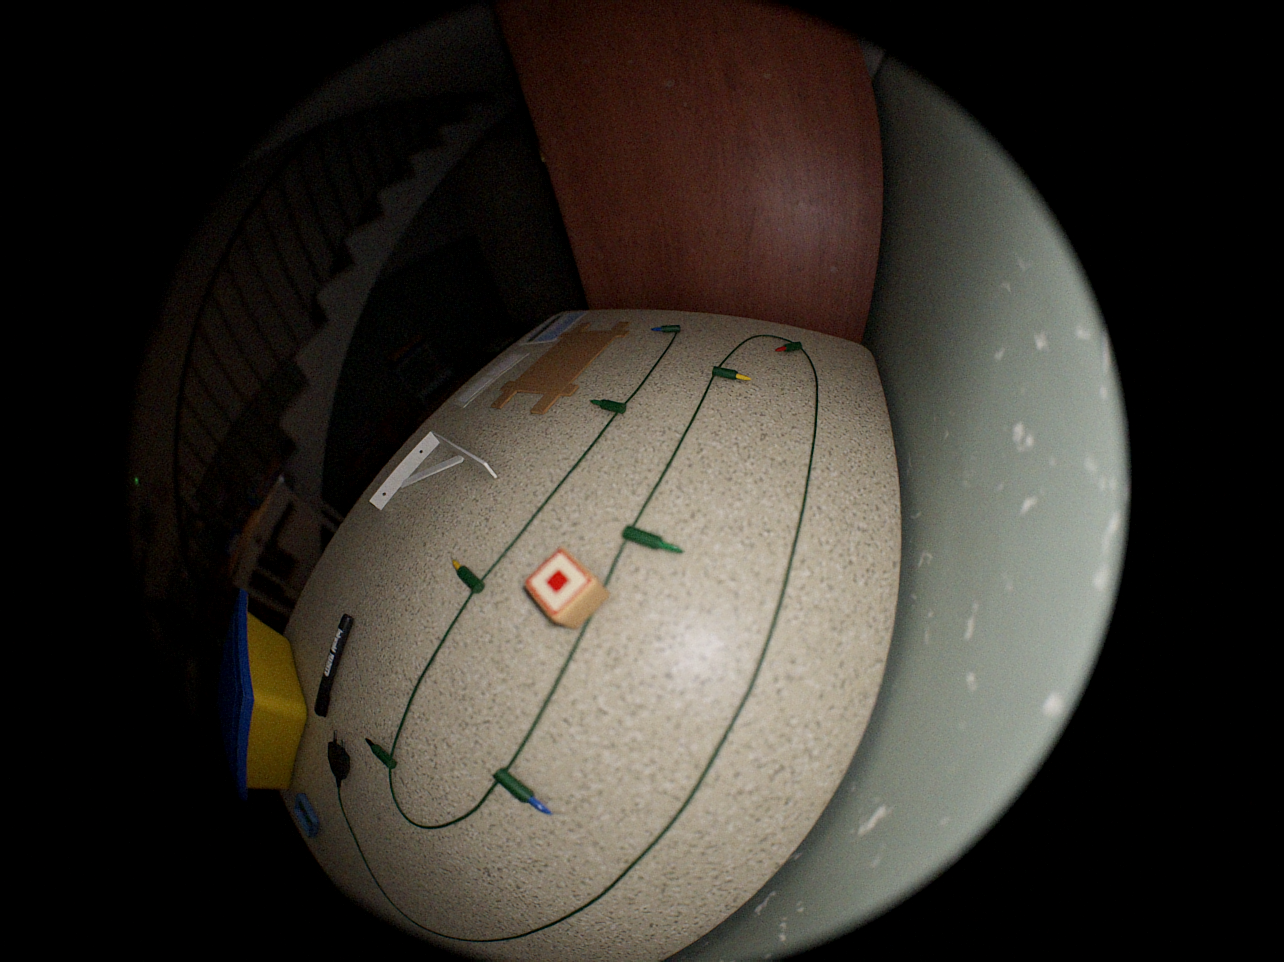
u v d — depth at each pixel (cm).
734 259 34.9
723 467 22.0
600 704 13.5
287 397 102.0
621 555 19.3
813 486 19.2
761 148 17.7
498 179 110.5
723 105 13.5
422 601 19.5
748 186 23.8
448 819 7.6
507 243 157.9
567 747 11.9
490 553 21.3
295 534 81.2
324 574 23.6
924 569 11.4
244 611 10.4
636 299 50.0
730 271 36.9
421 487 28.5
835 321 33.5
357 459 151.9
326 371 81.9
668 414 27.0
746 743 10.4
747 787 8.6
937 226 7.2
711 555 18.0
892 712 7.8
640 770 10.6
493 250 167.1
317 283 89.4
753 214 27.2
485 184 115.1
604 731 12.4
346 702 13.2
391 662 16.1
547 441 28.1
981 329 6.4
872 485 17.8
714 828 7.2
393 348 171.0
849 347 29.7
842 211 19.5
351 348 138.4
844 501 17.8
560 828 8.1
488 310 236.7
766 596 15.5
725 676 13.2
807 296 33.3
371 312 140.9
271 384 86.4
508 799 9.5
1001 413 5.7
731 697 12.4
